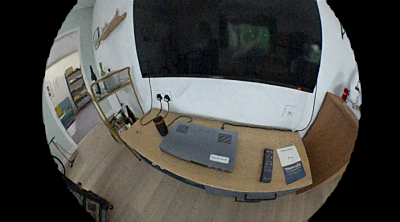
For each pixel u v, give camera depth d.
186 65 0.405
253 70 0.320
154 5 0.275
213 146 0.409
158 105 0.792
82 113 1.620
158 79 0.641
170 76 0.464
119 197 0.357
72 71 1.179
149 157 0.398
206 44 0.330
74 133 0.828
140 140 0.491
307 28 0.132
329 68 0.178
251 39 0.265
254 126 0.541
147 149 0.440
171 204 0.450
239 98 0.512
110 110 1.523
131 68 0.688
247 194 0.270
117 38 0.566
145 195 0.478
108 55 0.738
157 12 0.296
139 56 0.463
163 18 0.310
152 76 0.506
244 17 0.229
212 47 0.330
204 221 0.322
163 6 0.274
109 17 0.445
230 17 0.246
